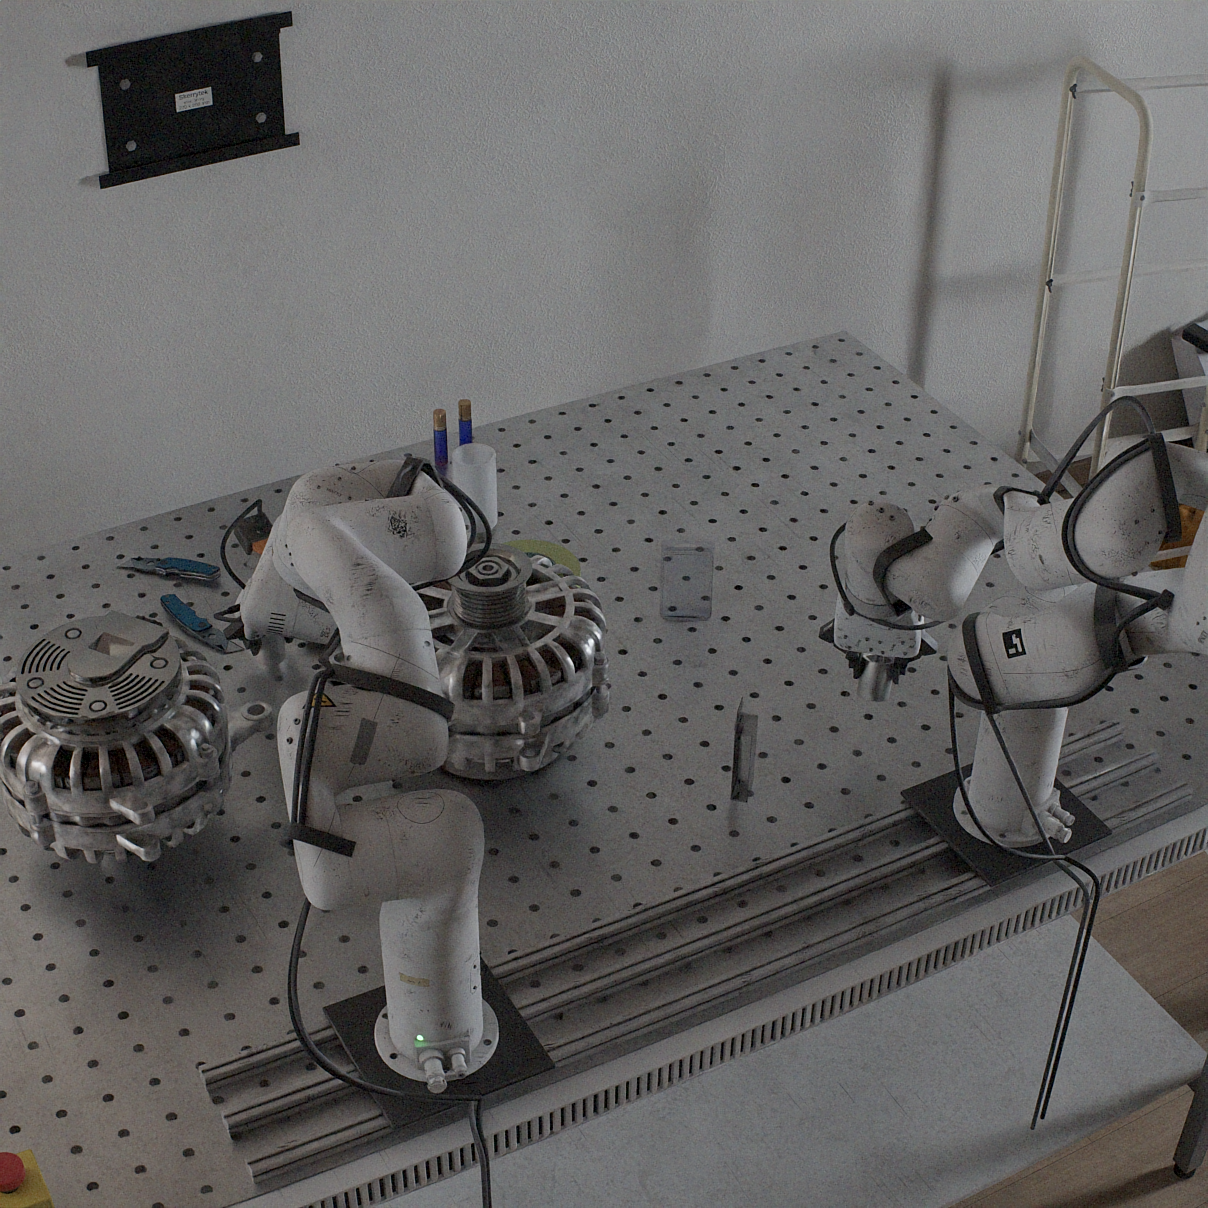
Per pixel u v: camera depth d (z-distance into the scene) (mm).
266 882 2207
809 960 2107
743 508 2828
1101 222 4169
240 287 3270
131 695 2093
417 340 3500
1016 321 4202
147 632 2170
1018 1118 2773
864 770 2372
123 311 3185
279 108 3125
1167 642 1937
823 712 2460
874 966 2115
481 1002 1960
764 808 2316
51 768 2060
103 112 2978
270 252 3262
